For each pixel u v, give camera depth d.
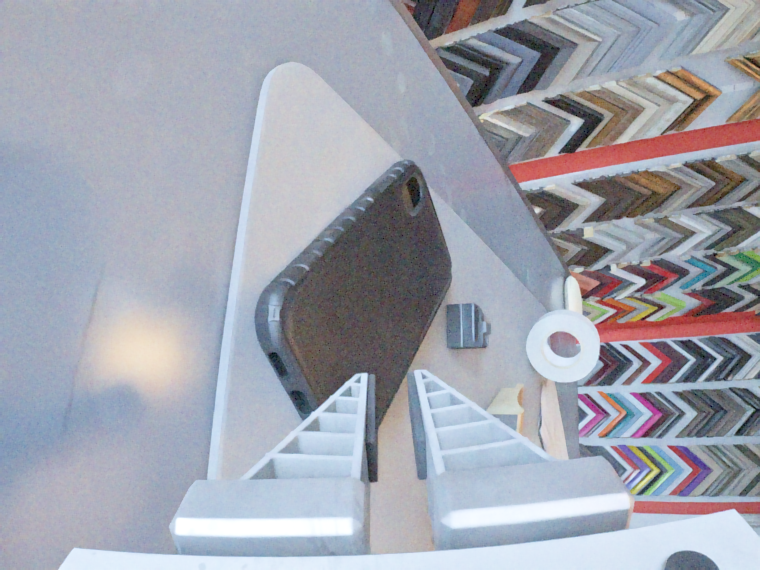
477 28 1.238
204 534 0.062
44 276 0.109
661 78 1.196
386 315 0.219
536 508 0.062
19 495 0.097
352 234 0.202
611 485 0.063
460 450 0.083
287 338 0.161
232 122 0.171
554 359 0.488
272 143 0.182
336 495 0.067
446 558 0.053
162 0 0.146
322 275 0.181
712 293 1.913
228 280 0.162
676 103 1.247
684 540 0.050
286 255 0.183
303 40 0.214
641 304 2.100
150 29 0.142
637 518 1.838
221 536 0.062
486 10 1.169
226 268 0.162
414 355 0.241
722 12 1.001
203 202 0.156
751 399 1.827
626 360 2.206
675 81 1.198
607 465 0.068
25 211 0.106
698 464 1.814
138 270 0.133
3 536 0.092
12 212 0.104
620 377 2.218
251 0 0.185
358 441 0.090
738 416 1.828
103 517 0.114
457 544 0.062
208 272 0.155
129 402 0.126
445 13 1.193
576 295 0.766
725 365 1.967
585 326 0.456
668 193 1.527
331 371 0.179
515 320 0.463
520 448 0.085
